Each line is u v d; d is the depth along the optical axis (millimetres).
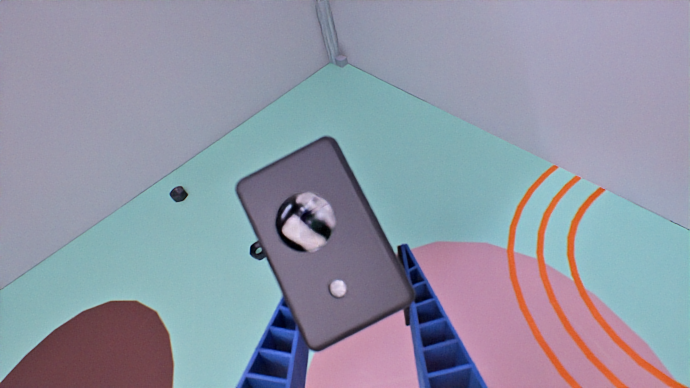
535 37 414
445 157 558
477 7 445
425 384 116
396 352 405
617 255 422
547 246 444
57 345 493
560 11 376
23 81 459
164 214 601
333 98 699
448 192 519
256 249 521
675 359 354
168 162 646
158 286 519
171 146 634
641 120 385
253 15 610
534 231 459
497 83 497
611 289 402
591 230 446
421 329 135
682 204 410
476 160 543
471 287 432
